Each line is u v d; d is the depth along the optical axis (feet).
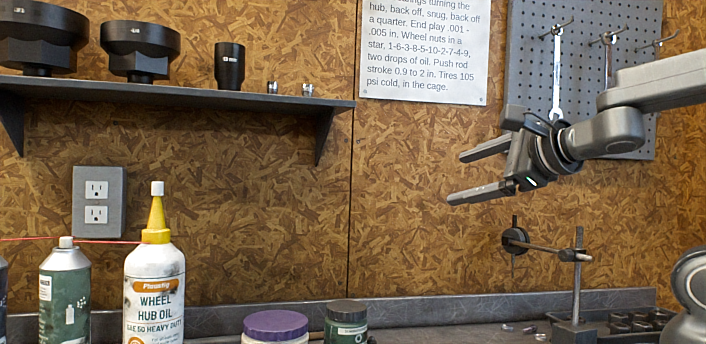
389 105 3.034
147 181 2.679
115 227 2.481
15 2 2.052
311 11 2.881
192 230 2.751
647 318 3.166
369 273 3.039
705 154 3.730
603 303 3.460
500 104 3.240
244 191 2.818
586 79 3.339
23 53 2.121
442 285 3.180
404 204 3.088
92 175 2.443
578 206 3.436
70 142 2.571
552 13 3.247
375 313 3.003
